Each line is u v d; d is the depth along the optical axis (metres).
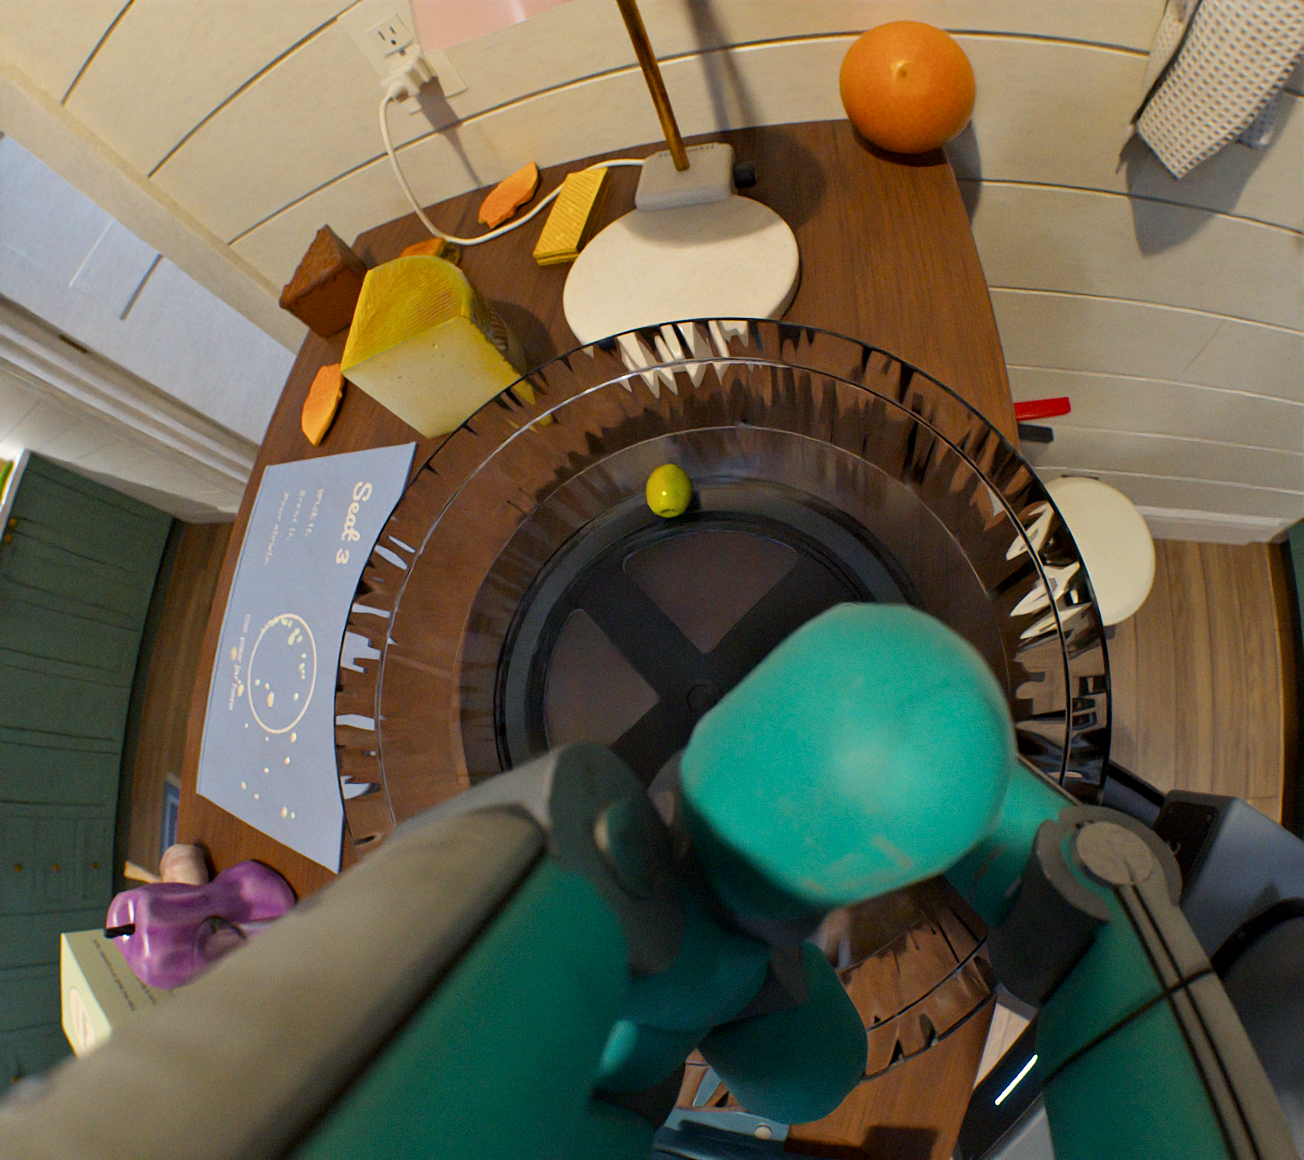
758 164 0.345
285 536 0.382
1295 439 0.487
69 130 0.273
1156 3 0.152
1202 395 0.502
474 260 0.410
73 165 0.318
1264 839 0.176
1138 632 0.890
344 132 0.378
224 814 0.333
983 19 0.223
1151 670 0.859
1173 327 0.425
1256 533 0.766
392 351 0.268
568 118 0.376
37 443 1.225
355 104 0.349
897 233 0.291
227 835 0.326
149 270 1.007
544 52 0.313
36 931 1.163
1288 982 0.113
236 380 1.363
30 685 1.352
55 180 0.673
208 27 0.239
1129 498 0.816
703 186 0.313
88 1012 0.177
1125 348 0.486
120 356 0.988
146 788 1.753
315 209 0.472
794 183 0.329
